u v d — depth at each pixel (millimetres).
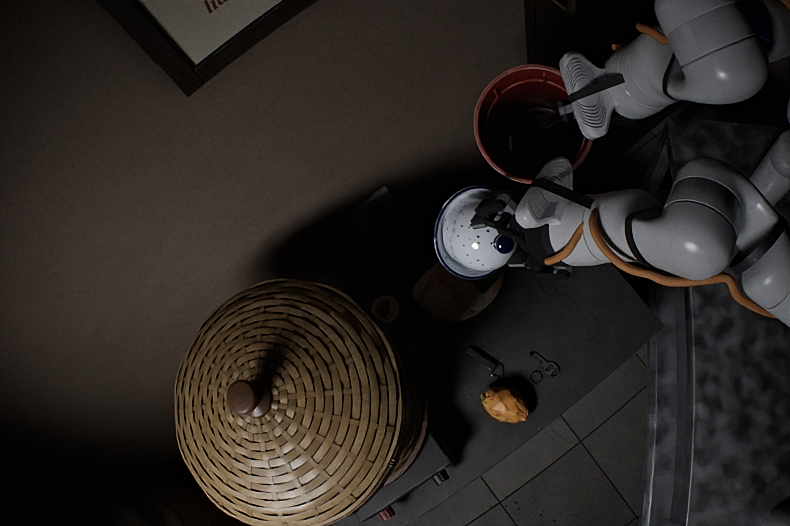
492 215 614
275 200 759
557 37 835
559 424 1396
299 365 601
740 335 870
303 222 848
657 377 1223
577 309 983
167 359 919
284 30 524
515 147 788
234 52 482
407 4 592
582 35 893
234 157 637
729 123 1002
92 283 641
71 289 621
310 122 671
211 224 711
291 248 888
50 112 417
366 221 946
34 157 441
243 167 662
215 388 618
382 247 1091
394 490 871
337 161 773
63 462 968
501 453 937
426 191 1011
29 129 413
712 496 793
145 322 789
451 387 1003
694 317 909
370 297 1098
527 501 1350
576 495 1318
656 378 1227
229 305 693
